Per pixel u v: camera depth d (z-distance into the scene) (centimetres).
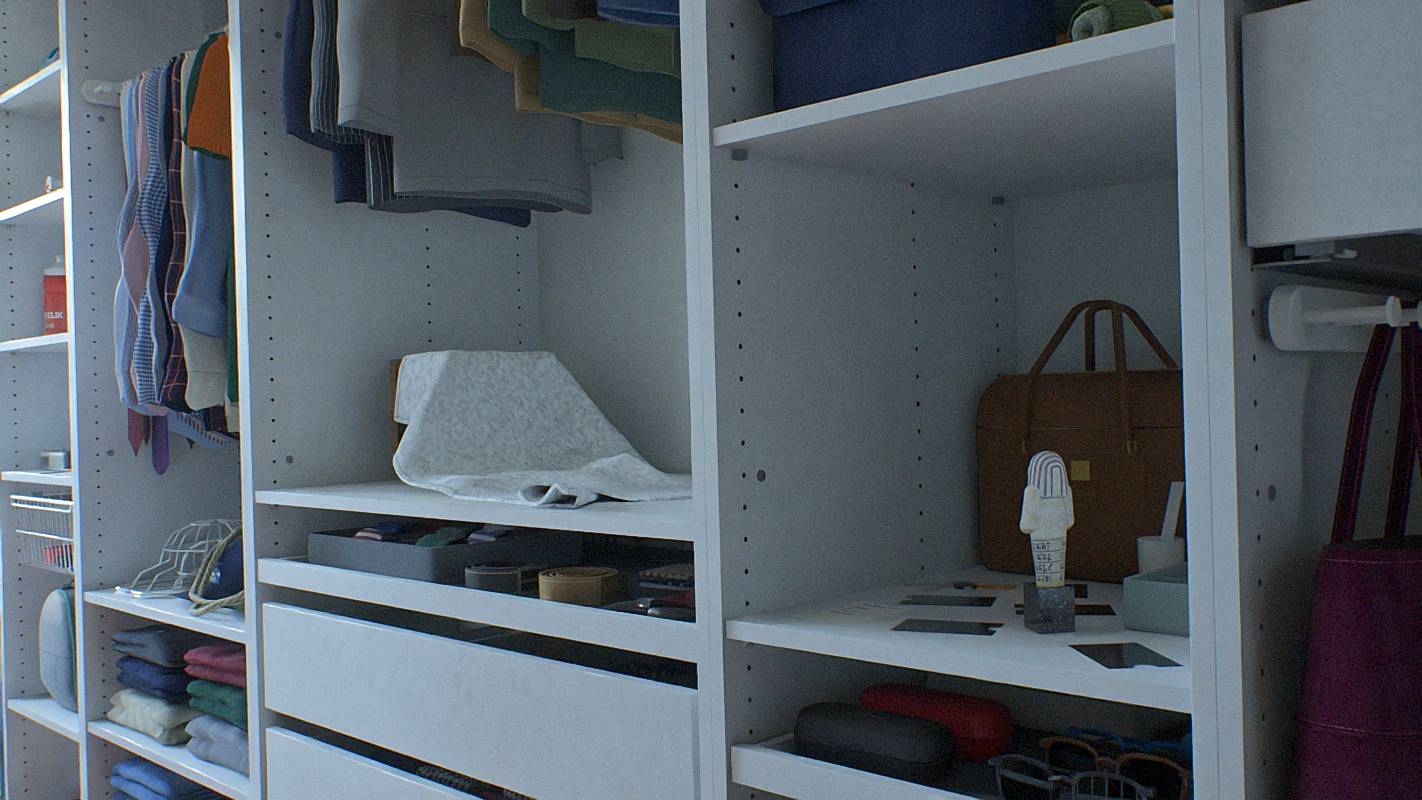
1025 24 104.2
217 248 216.9
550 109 161.5
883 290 140.3
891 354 141.2
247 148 190.8
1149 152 129.8
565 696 138.4
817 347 131.7
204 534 260.4
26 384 282.1
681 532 124.8
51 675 263.6
